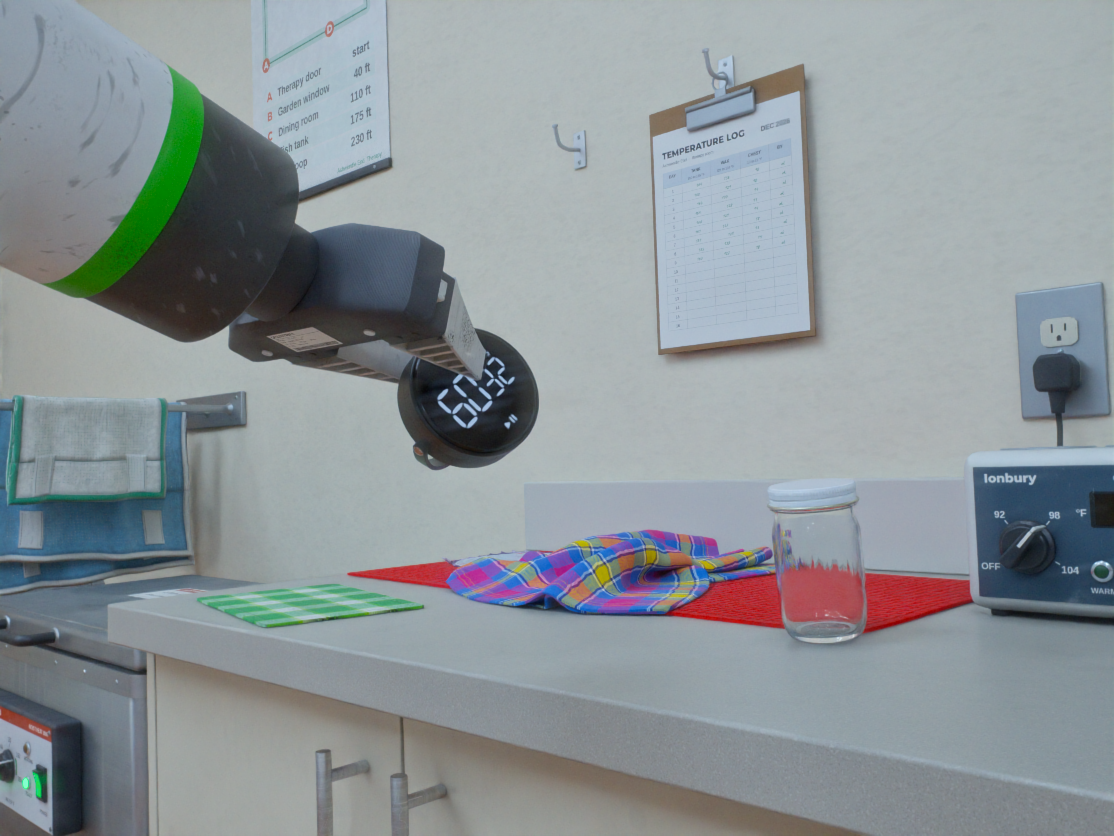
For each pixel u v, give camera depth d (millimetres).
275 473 1977
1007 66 1005
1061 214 968
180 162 380
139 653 1149
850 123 1123
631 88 1347
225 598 1008
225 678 928
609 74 1374
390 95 1723
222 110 416
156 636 940
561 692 574
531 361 1477
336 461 1829
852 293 1120
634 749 535
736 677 591
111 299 404
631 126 1346
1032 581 741
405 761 738
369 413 1759
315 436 1878
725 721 497
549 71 1455
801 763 465
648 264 1324
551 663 649
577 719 564
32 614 1427
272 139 1989
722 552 1215
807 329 1140
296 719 843
